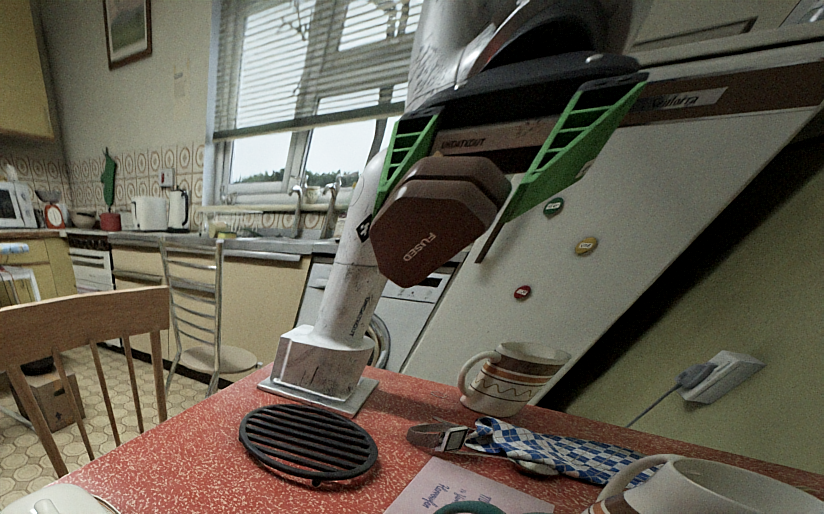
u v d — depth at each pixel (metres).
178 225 2.004
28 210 2.337
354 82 1.426
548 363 0.396
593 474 0.353
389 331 1.375
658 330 0.921
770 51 0.651
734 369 0.584
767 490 0.205
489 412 0.458
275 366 0.516
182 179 2.112
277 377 0.524
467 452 0.377
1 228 2.507
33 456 1.608
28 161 2.503
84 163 2.570
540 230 0.951
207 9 1.592
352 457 0.347
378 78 1.380
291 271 1.494
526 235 0.973
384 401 0.495
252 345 1.840
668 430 0.677
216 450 0.384
